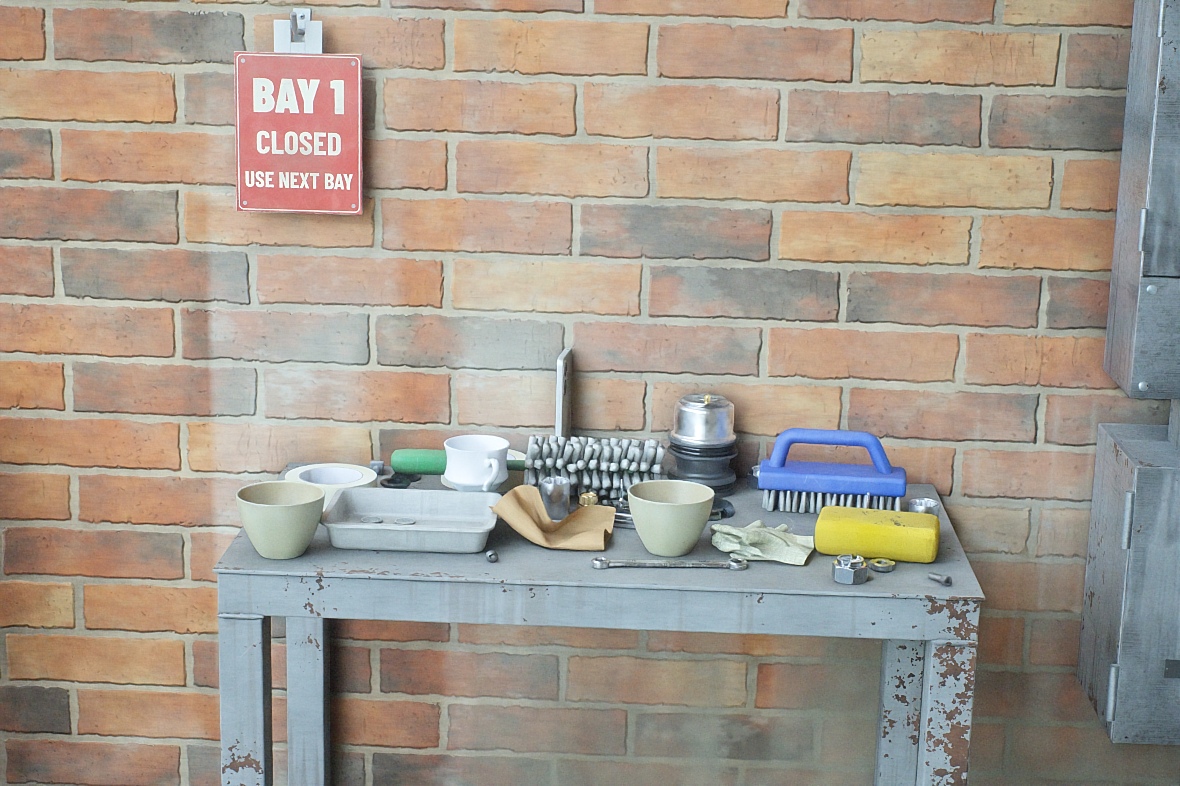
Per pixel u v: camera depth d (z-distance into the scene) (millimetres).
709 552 2288
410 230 2543
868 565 2255
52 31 2504
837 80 2477
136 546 2657
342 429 2608
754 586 2175
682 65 2481
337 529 2252
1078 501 2588
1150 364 2387
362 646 2676
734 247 2531
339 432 2609
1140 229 2348
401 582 2188
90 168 2542
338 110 2480
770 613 2178
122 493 2640
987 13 2451
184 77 2511
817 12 2459
